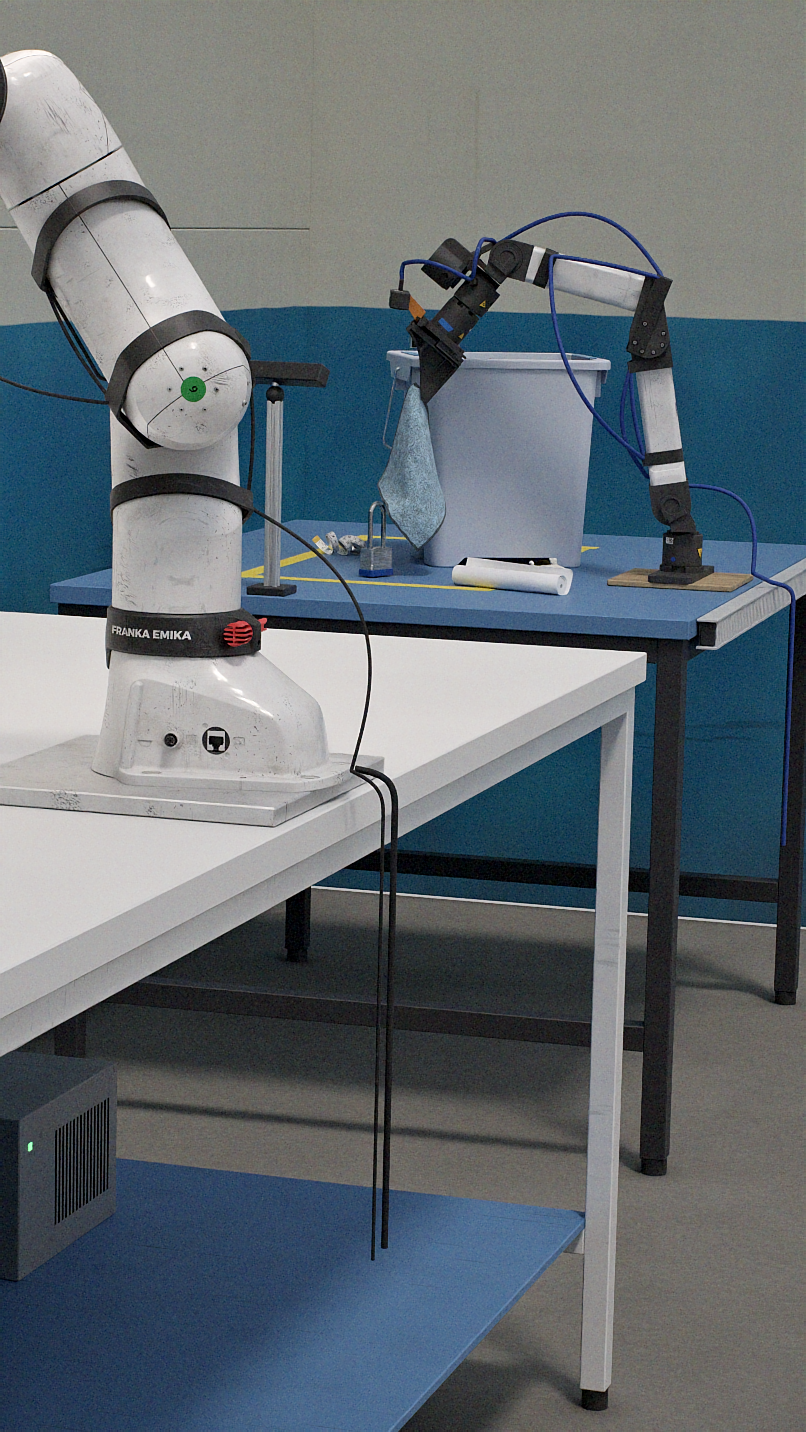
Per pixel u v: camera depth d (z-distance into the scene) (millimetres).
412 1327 3562
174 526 2824
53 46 5499
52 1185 3753
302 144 6741
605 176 6632
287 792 2804
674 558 5288
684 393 6645
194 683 2829
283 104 6614
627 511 6711
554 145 6653
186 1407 3309
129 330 2763
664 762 4879
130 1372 3404
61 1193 3779
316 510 6899
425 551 5509
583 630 4875
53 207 2772
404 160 6746
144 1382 3376
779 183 6535
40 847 2626
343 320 6828
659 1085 4947
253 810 2735
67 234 2777
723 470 6644
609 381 6686
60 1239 3786
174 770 2837
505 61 6659
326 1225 3912
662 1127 4955
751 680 6684
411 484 5278
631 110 6600
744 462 6629
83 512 5755
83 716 3301
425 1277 3730
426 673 3665
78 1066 3888
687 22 6545
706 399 6634
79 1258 3768
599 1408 3989
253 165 6469
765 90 6519
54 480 5623
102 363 2793
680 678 4855
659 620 4842
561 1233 3903
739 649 6683
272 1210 3965
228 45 6292
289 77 6638
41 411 5551
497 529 5473
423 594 5079
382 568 5301
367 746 3158
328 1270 3746
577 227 6662
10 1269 3681
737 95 6536
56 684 3515
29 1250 3703
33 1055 3933
